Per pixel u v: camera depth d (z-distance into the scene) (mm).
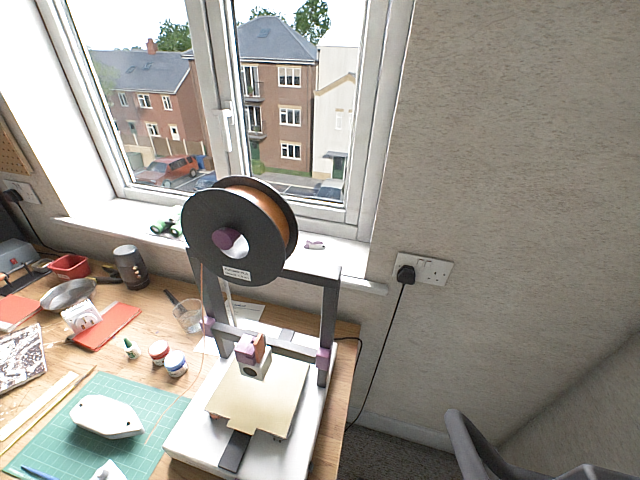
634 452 577
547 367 763
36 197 951
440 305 739
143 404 604
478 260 632
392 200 606
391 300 777
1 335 732
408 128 515
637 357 612
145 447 534
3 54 719
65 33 809
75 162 953
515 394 865
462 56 434
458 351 822
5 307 798
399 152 544
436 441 1150
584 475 296
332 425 592
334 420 601
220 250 355
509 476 366
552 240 560
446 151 520
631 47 375
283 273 428
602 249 542
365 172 814
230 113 794
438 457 1161
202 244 358
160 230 884
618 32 371
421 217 610
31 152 835
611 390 659
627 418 607
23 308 800
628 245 525
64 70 864
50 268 892
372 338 896
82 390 620
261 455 491
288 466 479
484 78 442
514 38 405
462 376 884
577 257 565
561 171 486
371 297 792
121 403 568
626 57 383
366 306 819
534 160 488
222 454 481
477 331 757
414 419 1123
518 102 448
